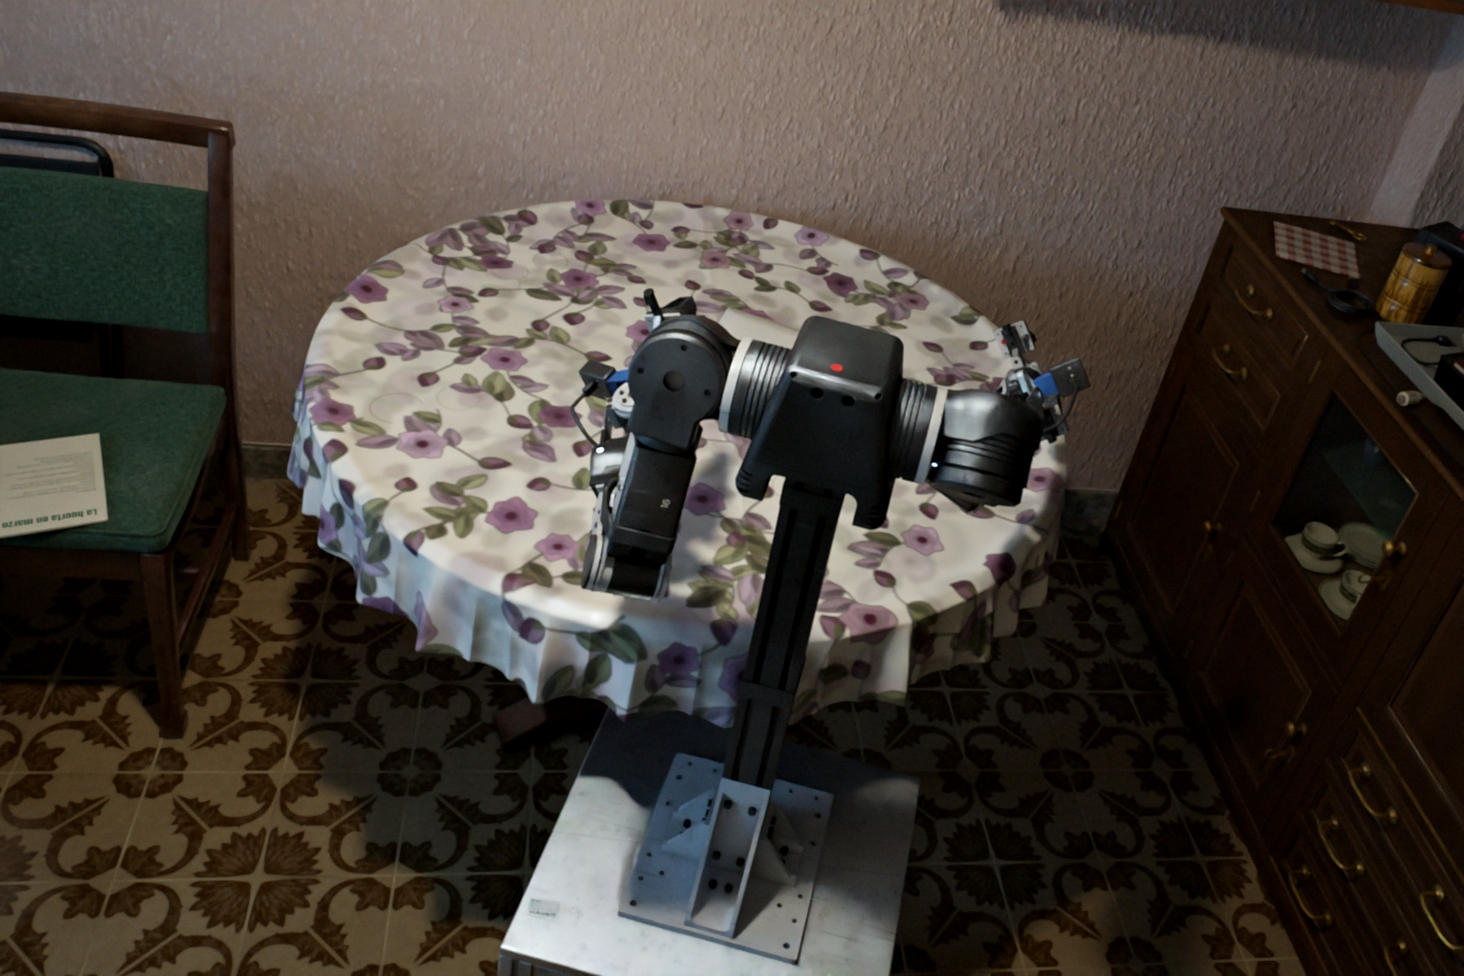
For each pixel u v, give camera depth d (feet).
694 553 5.598
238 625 7.909
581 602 5.169
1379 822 6.700
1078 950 7.174
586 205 7.976
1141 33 8.301
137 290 7.124
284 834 6.818
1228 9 8.308
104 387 7.180
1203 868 7.812
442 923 6.581
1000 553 5.945
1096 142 8.681
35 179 6.842
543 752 7.572
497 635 5.287
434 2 7.476
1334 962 6.955
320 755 7.260
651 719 5.960
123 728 7.157
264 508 8.782
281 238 8.114
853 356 4.117
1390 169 9.148
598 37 7.743
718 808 5.080
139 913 6.320
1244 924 7.533
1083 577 9.882
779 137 8.288
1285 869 7.443
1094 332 9.548
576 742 7.678
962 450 4.105
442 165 8.023
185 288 7.161
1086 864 7.667
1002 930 7.185
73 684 7.329
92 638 7.617
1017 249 9.044
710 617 5.269
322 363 6.132
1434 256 7.431
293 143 7.795
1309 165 9.056
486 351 6.543
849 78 8.145
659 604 5.293
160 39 7.341
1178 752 8.564
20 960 6.028
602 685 5.288
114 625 7.726
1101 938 7.266
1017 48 8.219
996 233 8.944
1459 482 6.260
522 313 6.898
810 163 8.424
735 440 6.332
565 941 4.982
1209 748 8.510
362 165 7.940
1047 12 8.119
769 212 8.570
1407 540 6.643
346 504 5.548
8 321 7.792
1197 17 8.303
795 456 4.135
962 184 8.691
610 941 5.018
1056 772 8.213
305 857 6.733
